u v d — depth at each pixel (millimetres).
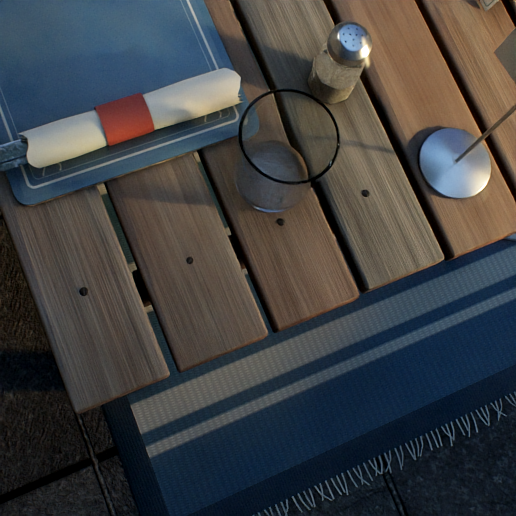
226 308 602
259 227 624
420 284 1420
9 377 1270
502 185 669
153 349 586
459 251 647
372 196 647
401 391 1363
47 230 597
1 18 631
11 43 627
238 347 598
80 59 633
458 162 657
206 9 664
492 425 1377
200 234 615
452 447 1355
